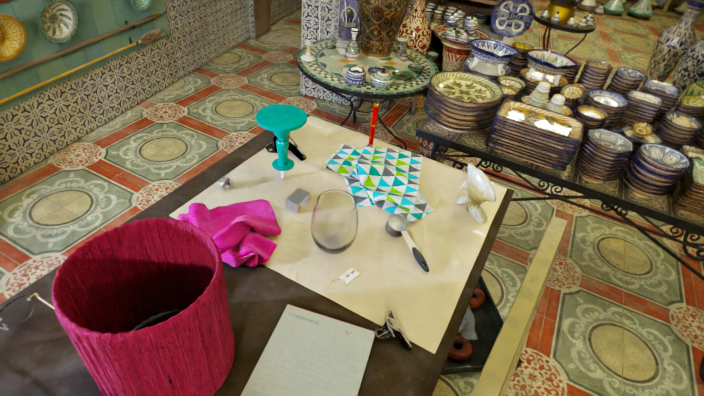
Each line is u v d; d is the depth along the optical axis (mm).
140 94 2997
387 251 813
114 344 424
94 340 421
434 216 902
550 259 715
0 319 598
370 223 870
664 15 6650
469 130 1638
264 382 590
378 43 2505
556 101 1602
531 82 1964
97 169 2400
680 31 3507
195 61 3478
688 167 1460
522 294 653
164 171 2446
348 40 2623
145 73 2985
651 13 6257
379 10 2344
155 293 628
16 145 2246
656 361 1793
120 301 589
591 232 2403
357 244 820
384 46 2527
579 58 4681
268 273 746
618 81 1957
